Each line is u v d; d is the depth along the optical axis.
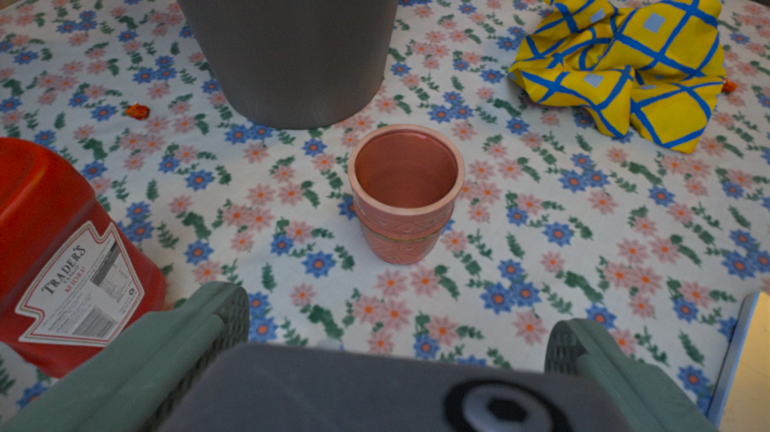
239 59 0.365
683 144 0.412
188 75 0.473
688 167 0.410
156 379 0.083
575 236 0.369
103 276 0.241
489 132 0.432
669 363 0.314
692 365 0.313
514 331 0.325
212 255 0.357
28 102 0.449
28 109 0.444
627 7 0.520
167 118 0.439
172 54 0.492
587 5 0.430
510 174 0.404
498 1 0.551
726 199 0.391
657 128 0.415
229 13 0.327
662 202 0.389
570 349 0.116
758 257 0.360
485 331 0.325
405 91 0.462
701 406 0.298
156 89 0.461
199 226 0.372
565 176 0.403
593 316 0.332
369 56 0.386
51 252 0.204
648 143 0.426
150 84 0.465
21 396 0.298
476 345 0.319
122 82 0.467
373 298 0.338
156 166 0.406
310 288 0.342
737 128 0.437
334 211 0.381
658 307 0.336
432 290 0.342
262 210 0.381
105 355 0.087
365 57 0.382
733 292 0.343
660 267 0.354
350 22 0.339
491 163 0.411
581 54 0.471
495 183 0.398
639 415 0.083
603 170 0.407
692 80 0.425
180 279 0.346
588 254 0.360
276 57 0.353
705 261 0.358
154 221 0.374
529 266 0.354
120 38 0.506
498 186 0.397
